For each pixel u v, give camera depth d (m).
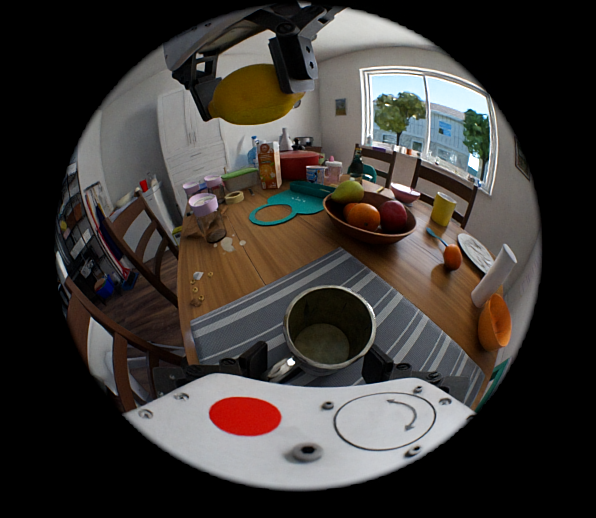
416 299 0.198
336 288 0.132
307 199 0.500
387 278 0.240
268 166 0.553
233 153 1.906
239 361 0.072
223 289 0.240
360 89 1.299
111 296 0.782
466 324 0.128
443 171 1.073
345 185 0.342
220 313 0.201
